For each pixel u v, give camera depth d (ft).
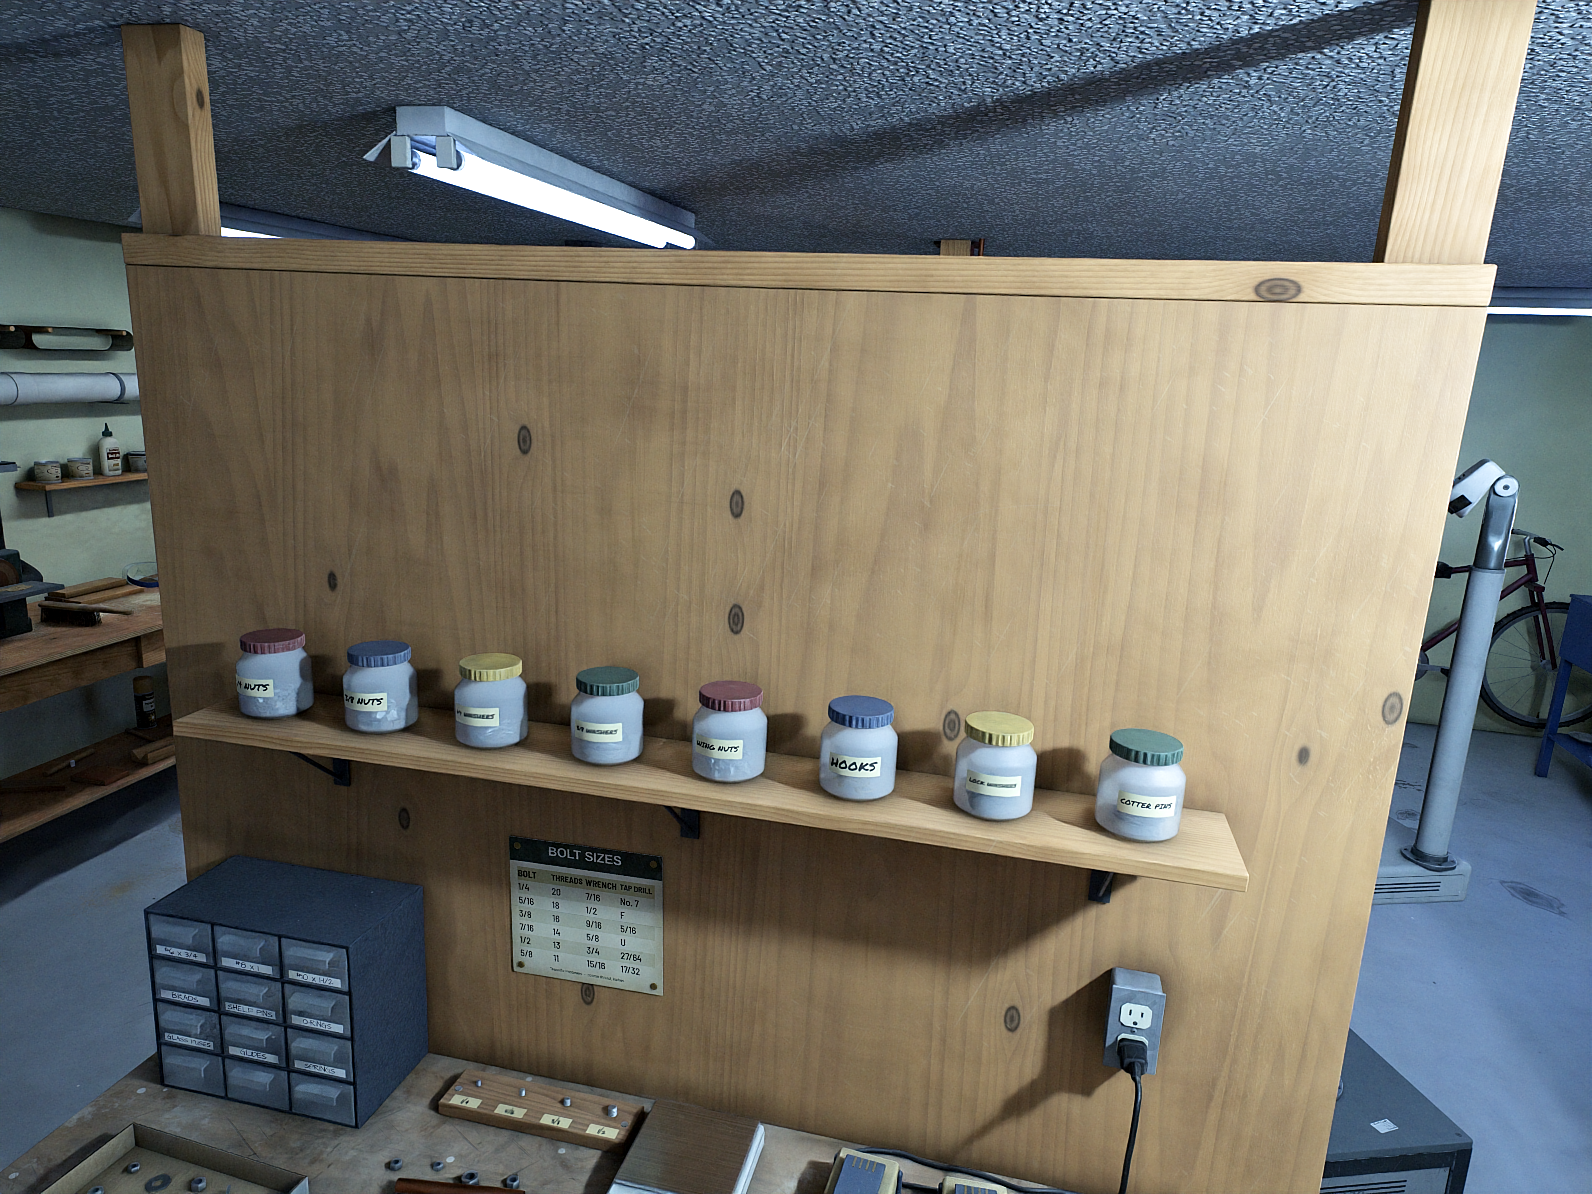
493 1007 4.772
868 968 4.276
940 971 4.202
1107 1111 4.161
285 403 4.348
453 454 4.217
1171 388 3.529
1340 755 3.658
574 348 3.999
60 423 12.679
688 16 3.769
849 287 3.701
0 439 11.987
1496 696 18.137
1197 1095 4.056
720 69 4.451
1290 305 3.393
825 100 4.903
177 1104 4.521
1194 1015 3.989
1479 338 3.291
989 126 5.294
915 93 4.703
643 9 3.716
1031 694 3.869
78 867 11.612
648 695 4.245
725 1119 4.360
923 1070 4.317
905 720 4.007
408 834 4.676
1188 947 3.937
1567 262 10.270
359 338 4.204
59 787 11.578
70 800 11.369
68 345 12.688
